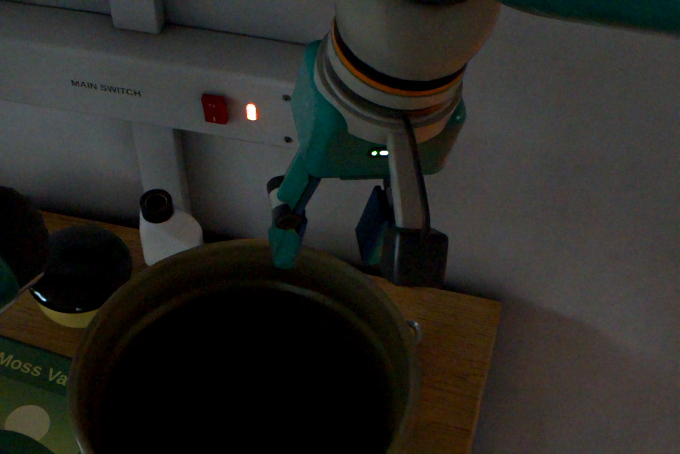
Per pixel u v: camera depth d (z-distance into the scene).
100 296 1.106
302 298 0.948
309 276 0.930
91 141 1.154
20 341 1.136
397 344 0.882
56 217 1.228
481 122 0.986
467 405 1.085
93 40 0.988
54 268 1.115
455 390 1.093
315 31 0.956
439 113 0.552
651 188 0.988
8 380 1.114
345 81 0.538
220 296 0.957
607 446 1.331
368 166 0.584
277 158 1.098
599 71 0.904
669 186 0.980
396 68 0.512
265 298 0.959
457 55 0.512
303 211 0.652
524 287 1.146
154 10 0.963
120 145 1.146
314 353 0.982
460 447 1.064
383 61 0.510
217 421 1.050
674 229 1.020
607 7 0.374
